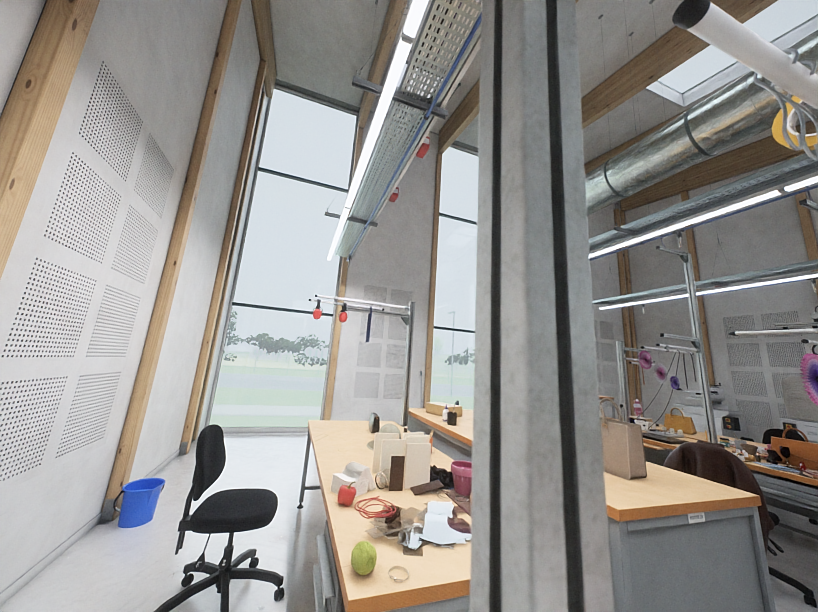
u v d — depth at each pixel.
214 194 3.953
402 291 6.643
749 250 6.760
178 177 2.884
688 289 3.853
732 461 2.229
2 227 1.230
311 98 6.892
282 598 1.767
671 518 1.228
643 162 3.586
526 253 0.198
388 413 6.074
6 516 1.570
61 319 1.724
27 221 1.439
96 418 2.174
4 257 1.254
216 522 1.599
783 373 6.075
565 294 0.206
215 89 3.292
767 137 6.653
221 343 5.447
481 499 0.204
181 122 2.794
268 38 5.250
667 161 3.421
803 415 5.371
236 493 1.936
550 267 0.202
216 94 3.287
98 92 1.761
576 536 0.181
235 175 4.808
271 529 2.448
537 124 0.222
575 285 0.207
